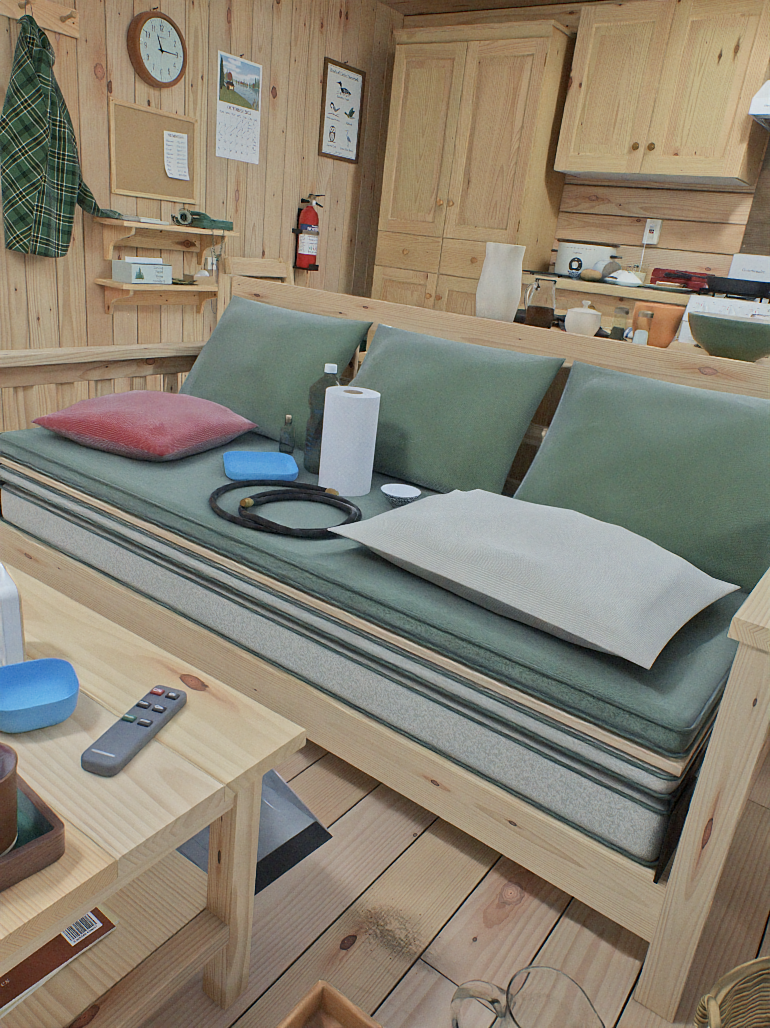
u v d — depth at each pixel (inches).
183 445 71.44
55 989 35.34
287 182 159.73
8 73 111.26
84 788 31.95
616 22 137.13
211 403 79.81
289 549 56.16
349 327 83.54
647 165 139.00
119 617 68.90
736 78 128.39
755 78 126.74
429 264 163.91
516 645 46.24
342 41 161.26
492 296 81.84
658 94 135.55
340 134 167.80
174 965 37.00
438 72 153.46
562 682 43.77
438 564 50.72
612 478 62.50
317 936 46.10
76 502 69.71
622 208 155.14
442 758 50.56
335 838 53.52
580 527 52.73
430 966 45.18
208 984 41.71
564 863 45.89
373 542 53.75
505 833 48.06
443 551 50.84
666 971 42.95
